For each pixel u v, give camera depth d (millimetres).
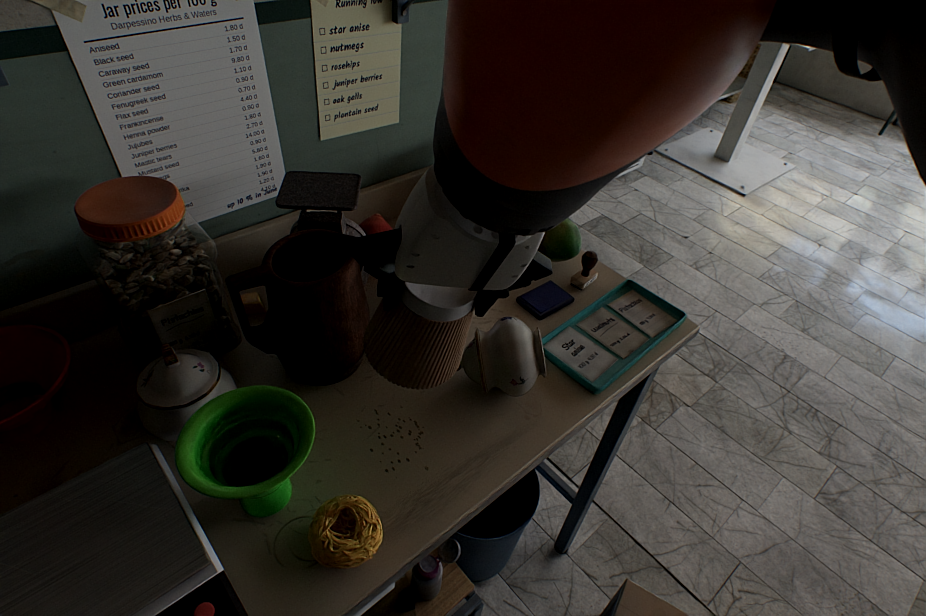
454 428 684
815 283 2432
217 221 796
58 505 528
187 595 487
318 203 707
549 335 802
